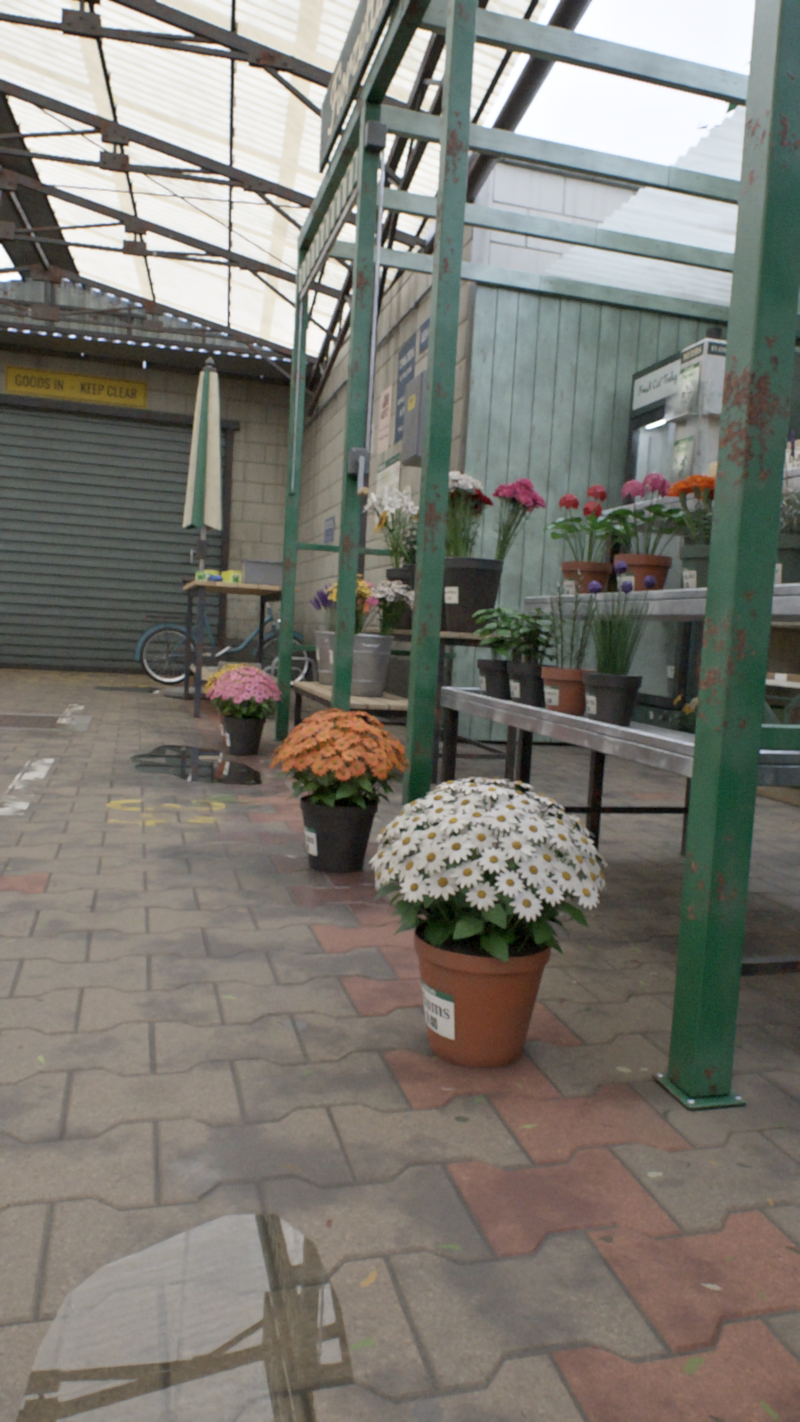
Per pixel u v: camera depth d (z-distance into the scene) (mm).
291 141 5015
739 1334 807
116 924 1784
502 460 5006
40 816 2688
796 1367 774
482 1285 850
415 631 2460
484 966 1235
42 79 5106
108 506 9470
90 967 1561
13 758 3713
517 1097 1202
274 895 2039
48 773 3409
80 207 6447
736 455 1161
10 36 4783
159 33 4129
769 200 1124
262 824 2753
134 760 3835
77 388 9244
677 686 4486
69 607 9475
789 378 1153
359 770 2160
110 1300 804
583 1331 801
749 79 1161
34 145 5946
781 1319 829
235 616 9850
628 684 1739
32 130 5737
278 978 1564
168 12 4121
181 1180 982
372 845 2563
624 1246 916
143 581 9642
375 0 3046
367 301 3322
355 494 3371
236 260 6635
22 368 9098
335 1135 1088
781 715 4126
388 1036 1360
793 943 1906
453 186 2360
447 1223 937
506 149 3559
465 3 2328
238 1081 1205
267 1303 811
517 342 4969
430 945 1269
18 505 9246
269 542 9875
